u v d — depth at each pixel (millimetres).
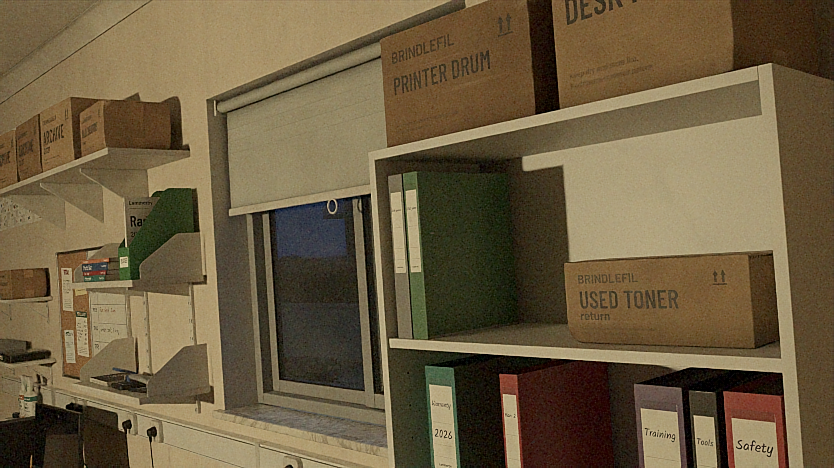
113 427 3325
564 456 1358
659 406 1091
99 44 3410
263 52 2422
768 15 1081
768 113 956
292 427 2312
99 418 3435
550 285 1588
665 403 1084
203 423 2791
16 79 4221
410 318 1478
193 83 2769
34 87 4096
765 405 981
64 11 3300
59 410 3286
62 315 3838
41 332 4127
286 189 2460
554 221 1576
